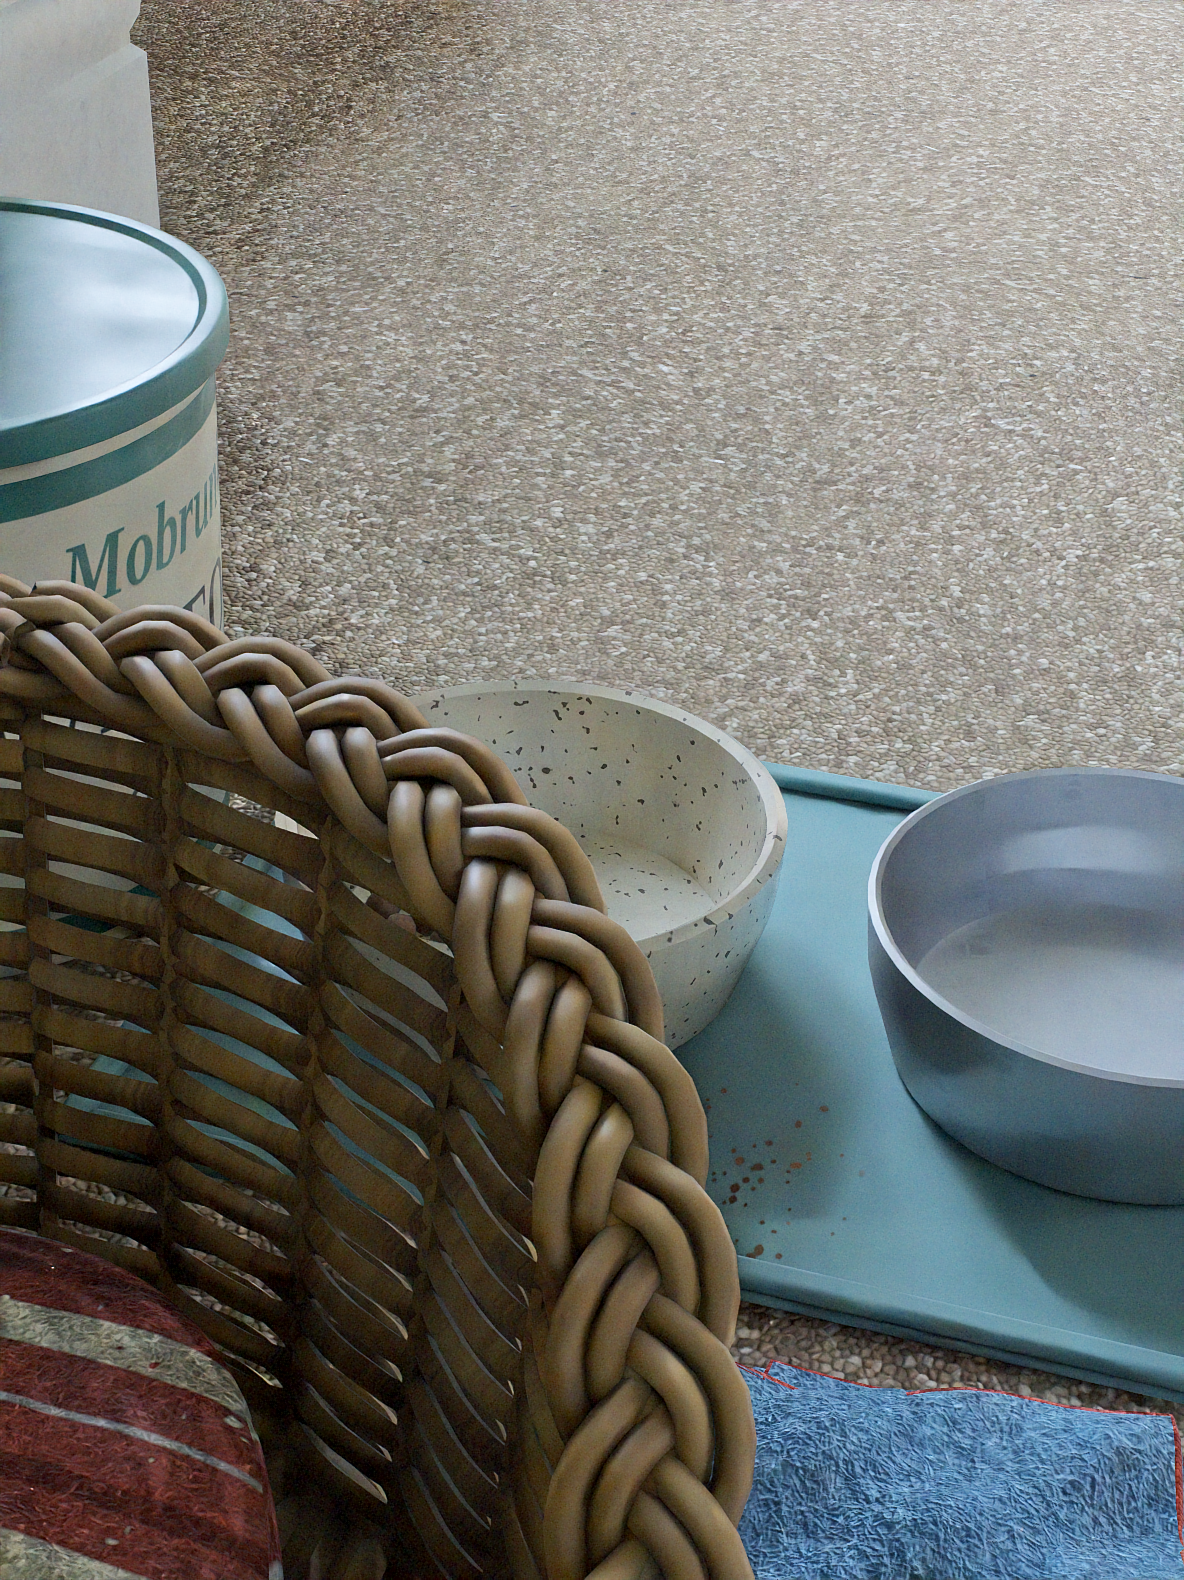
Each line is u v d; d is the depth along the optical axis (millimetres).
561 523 816
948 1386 496
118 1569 365
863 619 765
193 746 407
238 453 855
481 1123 388
